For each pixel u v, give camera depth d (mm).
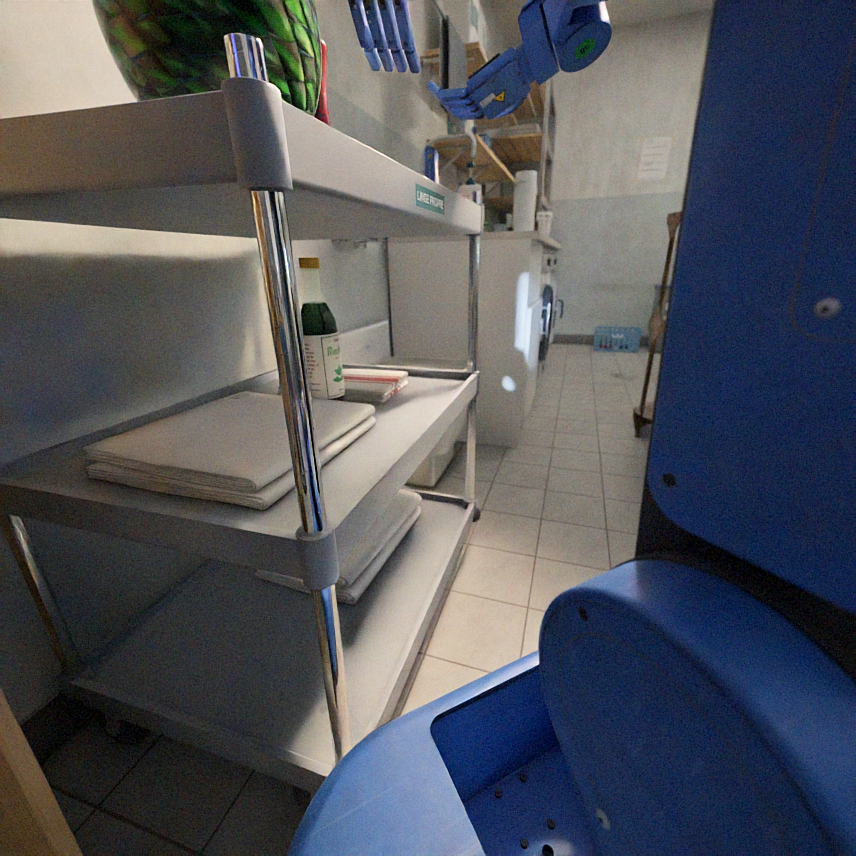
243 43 279
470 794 491
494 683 450
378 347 1733
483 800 493
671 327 166
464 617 1017
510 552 1240
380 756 387
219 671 717
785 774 117
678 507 177
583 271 4035
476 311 977
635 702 162
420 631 773
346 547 463
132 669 727
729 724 129
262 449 572
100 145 331
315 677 702
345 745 527
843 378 123
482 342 1819
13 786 398
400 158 1872
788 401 136
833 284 122
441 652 928
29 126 345
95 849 641
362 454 654
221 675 710
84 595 785
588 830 468
